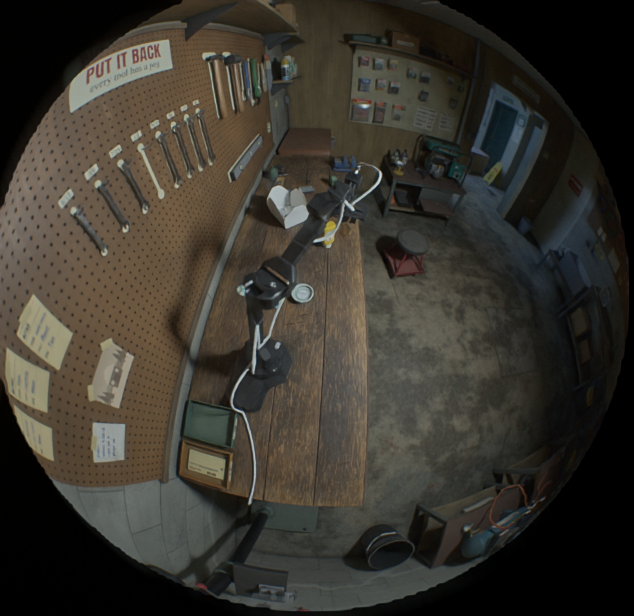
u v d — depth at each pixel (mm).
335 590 348
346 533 948
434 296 2030
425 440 1331
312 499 548
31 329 152
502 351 1671
